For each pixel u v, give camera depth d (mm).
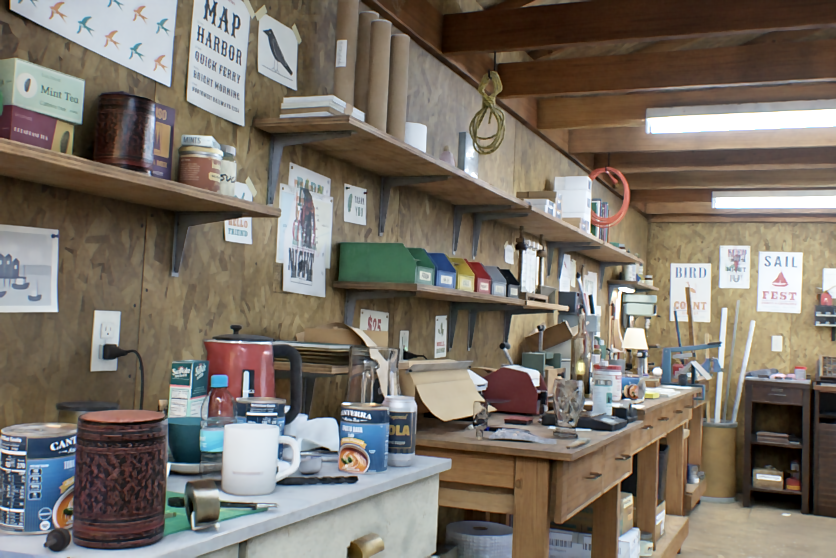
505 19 3128
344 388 2672
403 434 1681
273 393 1762
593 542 3217
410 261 2521
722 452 6659
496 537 3112
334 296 2606
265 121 2198
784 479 6962
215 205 1802
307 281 2460
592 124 4231
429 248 3245
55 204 1644
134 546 1015
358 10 2711
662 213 7093
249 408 1604
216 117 2078
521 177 4249
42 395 1626
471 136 3120
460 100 3501
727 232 7270
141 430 1019
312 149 2467
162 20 1899
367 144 2362
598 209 4850
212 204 1788
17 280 1568
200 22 2015
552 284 4790
